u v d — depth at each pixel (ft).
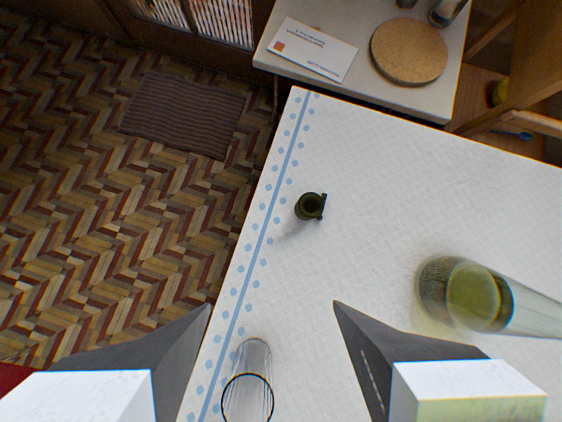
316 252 1.192
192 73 4.166
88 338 3.270
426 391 0.180
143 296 3.404
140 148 3.855
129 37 4.014
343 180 1.274
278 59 1.536
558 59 1.259
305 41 1.557
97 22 3.927
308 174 1.274
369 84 1.520
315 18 1.612
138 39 4.023
